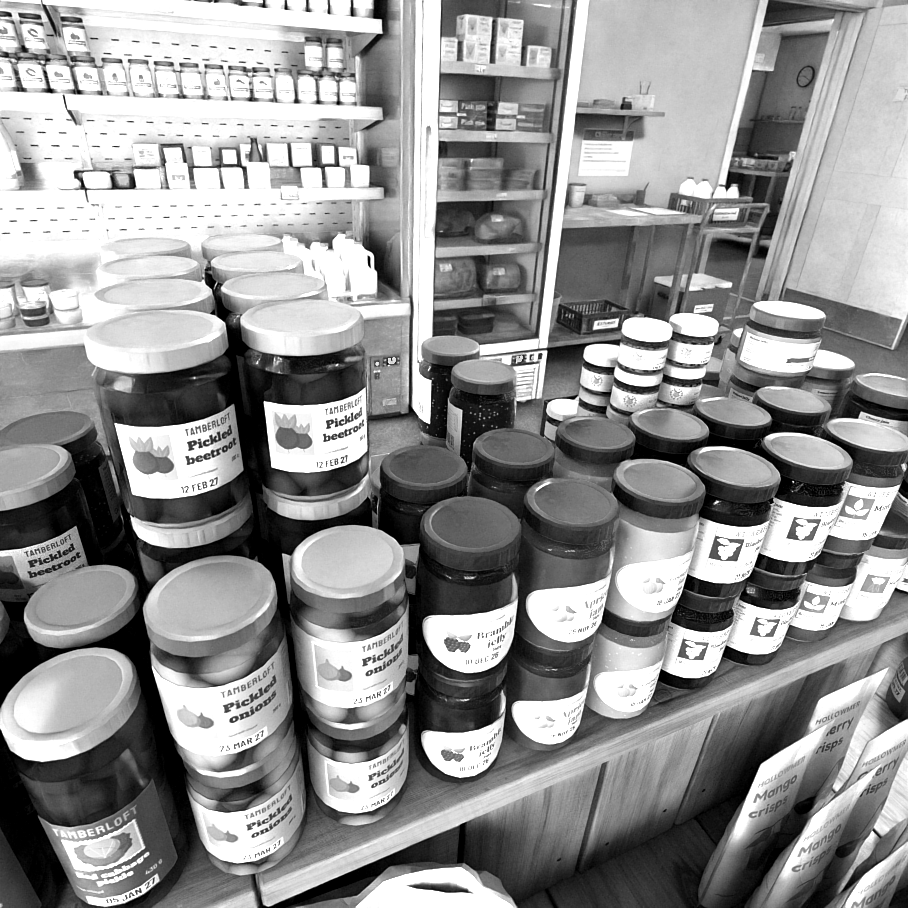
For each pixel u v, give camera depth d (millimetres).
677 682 535
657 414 543
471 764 445
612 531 394
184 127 2704
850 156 4351
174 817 380
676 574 439
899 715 876
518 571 387
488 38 2468
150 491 341
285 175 2953
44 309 2402
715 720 641
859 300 4476
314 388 349
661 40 3610
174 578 335
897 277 4225
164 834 367
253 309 369
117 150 2645
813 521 484
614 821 652
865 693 642
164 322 344
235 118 2765
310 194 2649
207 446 340
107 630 368
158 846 365
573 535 383
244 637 309
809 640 592
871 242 4332
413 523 428
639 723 513
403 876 454
